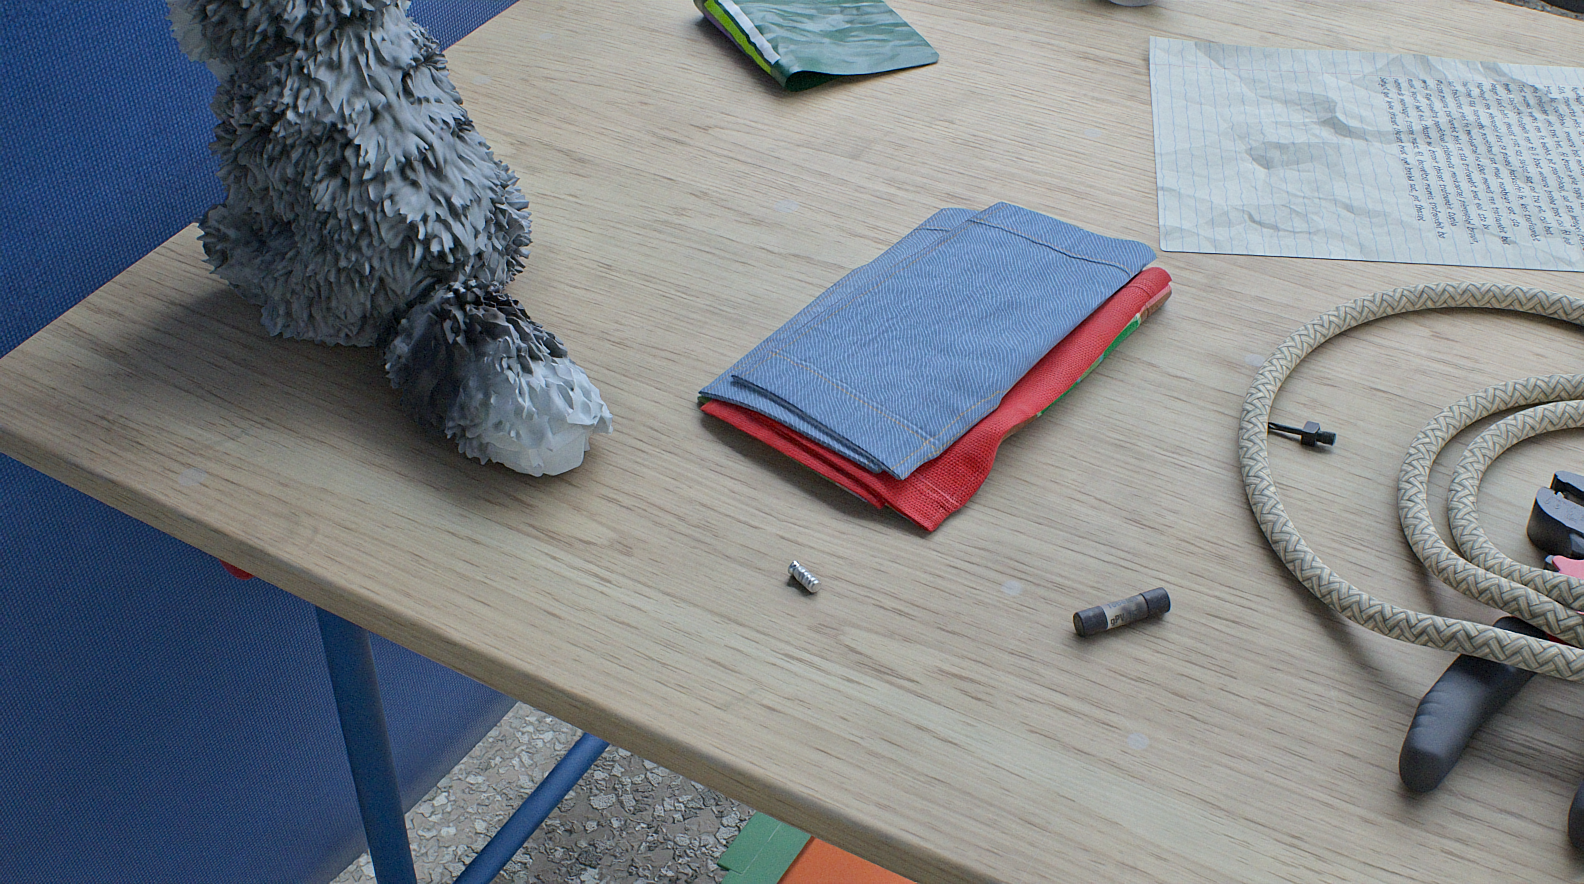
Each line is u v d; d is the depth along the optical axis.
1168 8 1.088
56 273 1.030
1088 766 0.641
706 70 1.049
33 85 0.964
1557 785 0.623
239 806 1.355
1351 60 1.026
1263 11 1.081
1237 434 0.778
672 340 0.847
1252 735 0.648
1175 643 0.685
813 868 1.302
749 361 0.819
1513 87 1.001
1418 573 0.708
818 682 0.678
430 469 0.783
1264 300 0.852
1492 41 1.045
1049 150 0.964
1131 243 0.856
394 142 0.805
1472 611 0.690
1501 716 0.649
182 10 0.804
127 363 0.854
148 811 1.273
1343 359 0.815
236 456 0.796
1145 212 0.914
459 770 1.684
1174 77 1.020
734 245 0.906
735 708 0.670
